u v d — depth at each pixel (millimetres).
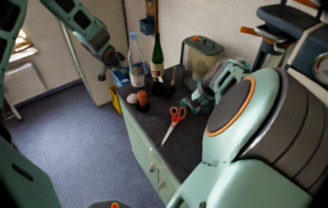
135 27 1386
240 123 99
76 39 1323
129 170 1399
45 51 1725
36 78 1721
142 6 1148
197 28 802
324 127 86
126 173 1380
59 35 1718
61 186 1267
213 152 113
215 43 682
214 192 87
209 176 103
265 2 490
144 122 684
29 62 1644
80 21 402
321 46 193
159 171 778
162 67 825
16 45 1662
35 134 1618
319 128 84
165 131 654
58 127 1696
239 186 82
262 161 89
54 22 1607
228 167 91
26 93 1740
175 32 961
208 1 678
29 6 1368
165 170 666
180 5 831
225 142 104
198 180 113
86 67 1536
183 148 602
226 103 130
